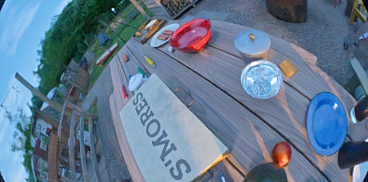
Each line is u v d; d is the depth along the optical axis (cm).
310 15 91.4
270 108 30.8
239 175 26.4
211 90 44.7
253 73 34.3
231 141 32.7
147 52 86.9
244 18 162.6
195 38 64.7
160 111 38.7
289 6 91.1
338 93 15.5
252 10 162.9
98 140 206.5
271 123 28.7
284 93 29.9
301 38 95.0
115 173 142.5
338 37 50.4
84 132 190.9
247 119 33.3
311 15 90.0
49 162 63.5
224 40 53.6
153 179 28.0
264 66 31.8
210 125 38.6
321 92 20.0
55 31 1625.0
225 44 52.0
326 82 20.4
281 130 26.1
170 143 31.4
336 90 16.5
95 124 241.5
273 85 29.9
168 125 34.6
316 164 13.8
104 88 307.5
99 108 268.0
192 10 266.1
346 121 9.8
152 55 80.2
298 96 26.6
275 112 29.4
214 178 29.3
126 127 43.7
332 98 16.5
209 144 26.4
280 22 122.4
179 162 27.5
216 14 204.2
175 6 256.1
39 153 312.8
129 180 125.6
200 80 49.5
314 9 86.8
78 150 168.7
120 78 87.9
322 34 72.9
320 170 11.8
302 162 17.5
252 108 34.0
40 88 2701.9
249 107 34.7
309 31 88.8
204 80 48.5
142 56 88.1
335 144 10.9
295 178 16.3
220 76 45.6
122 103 71.6
